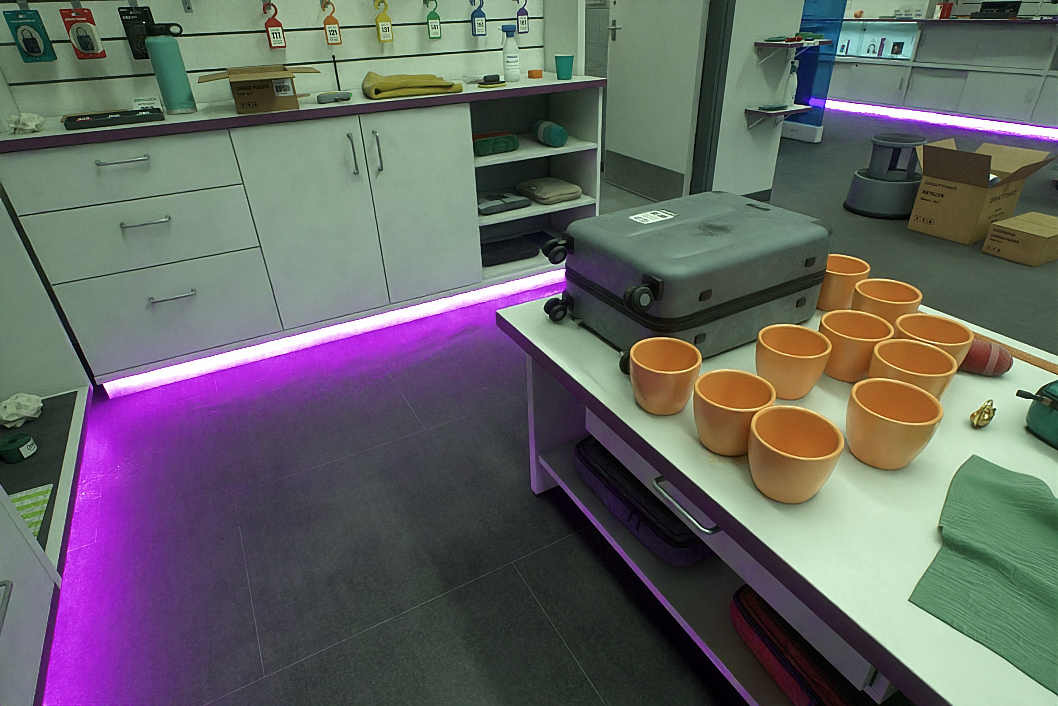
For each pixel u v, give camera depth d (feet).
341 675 4.005
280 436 6.276
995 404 3.350
